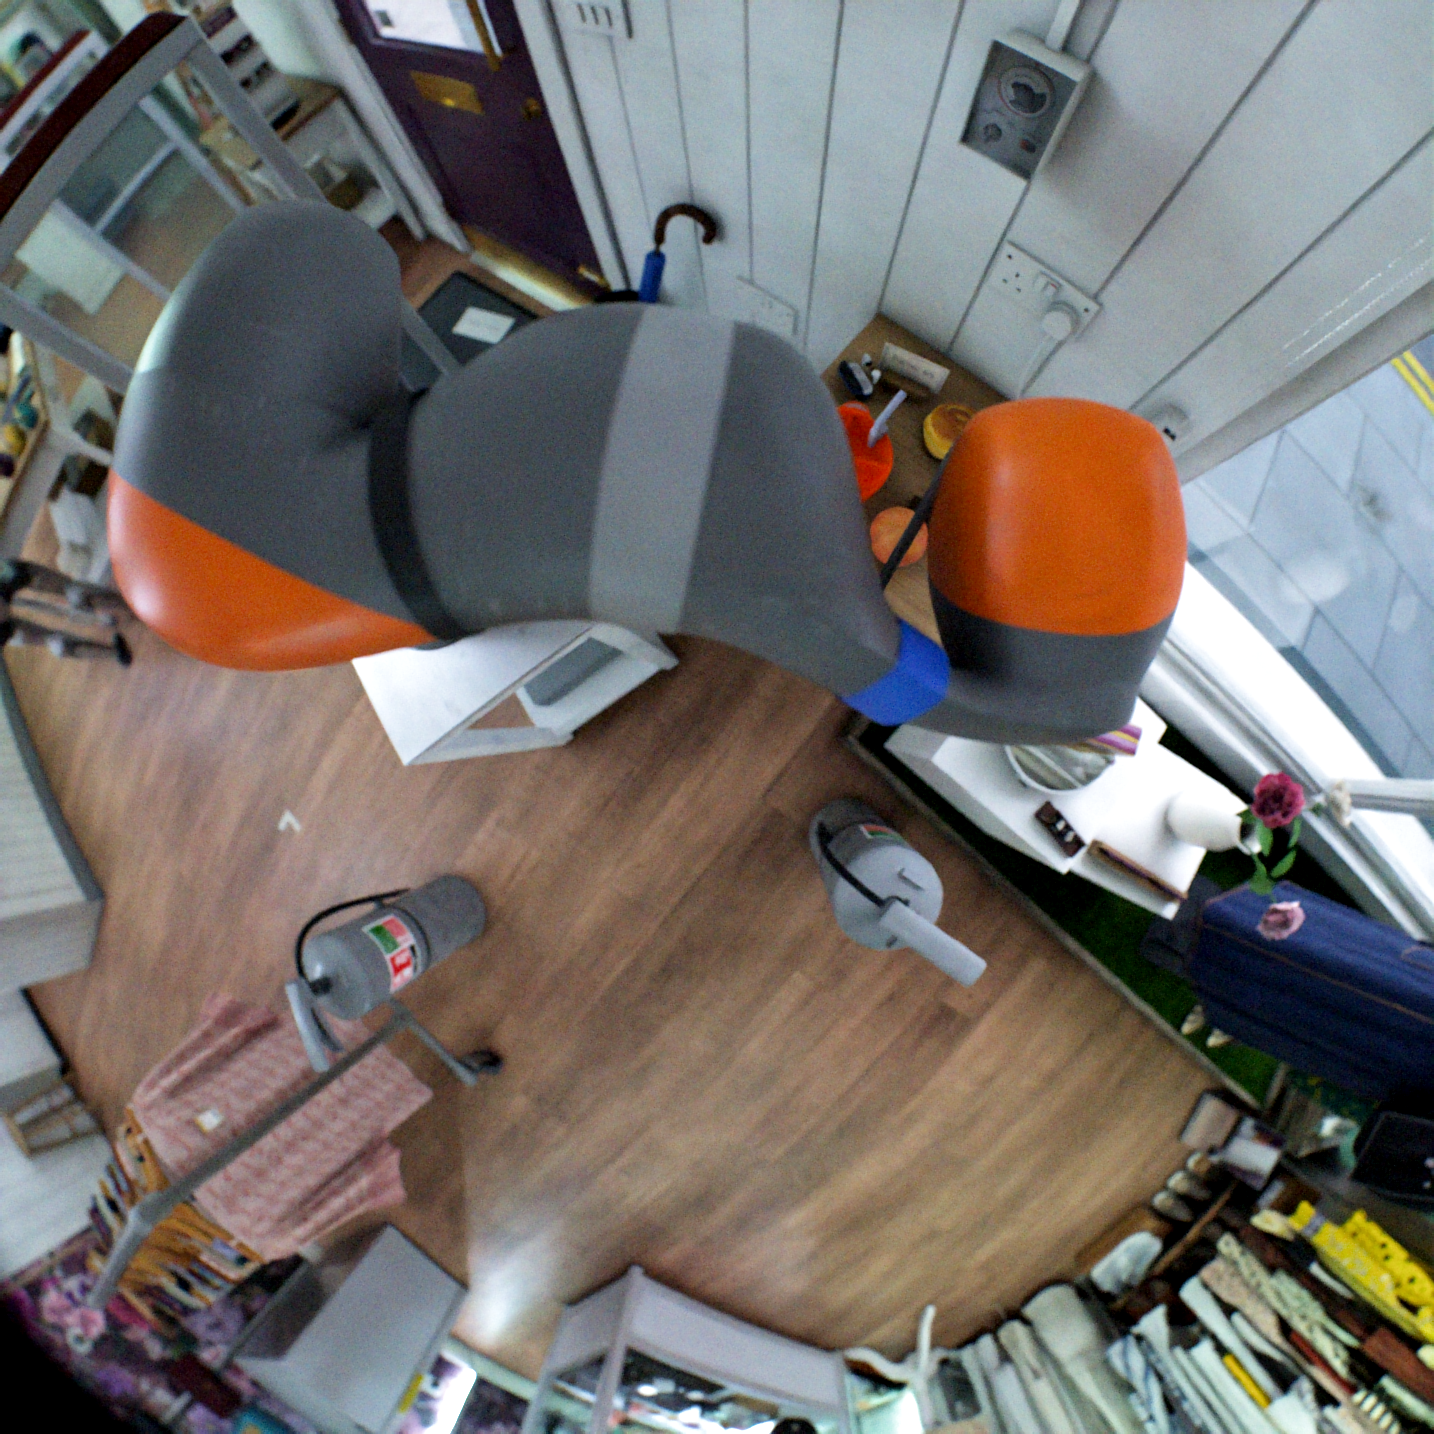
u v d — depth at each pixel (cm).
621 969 150.0
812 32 49.6
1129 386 71.6
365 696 158.0
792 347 21.4
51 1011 118.4
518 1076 142.3
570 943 150.4
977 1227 137.3
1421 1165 32.8
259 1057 83.6
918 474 89.5
